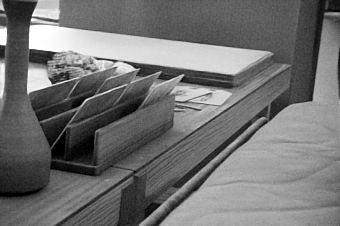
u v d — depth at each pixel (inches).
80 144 24.78
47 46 48.56
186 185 18.54
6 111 21.16
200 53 52.37
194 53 52.06
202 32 61.73
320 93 141.99
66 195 21.71
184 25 62.12
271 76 50.35
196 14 61.64
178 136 30.39
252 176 16.91
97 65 43.88
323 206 15.09
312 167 17.91
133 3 63.20
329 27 139.48
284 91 60.45
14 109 21.18
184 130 31.50
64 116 25.65
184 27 62.15
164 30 62.75
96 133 23.62
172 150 28.95
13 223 19.15
